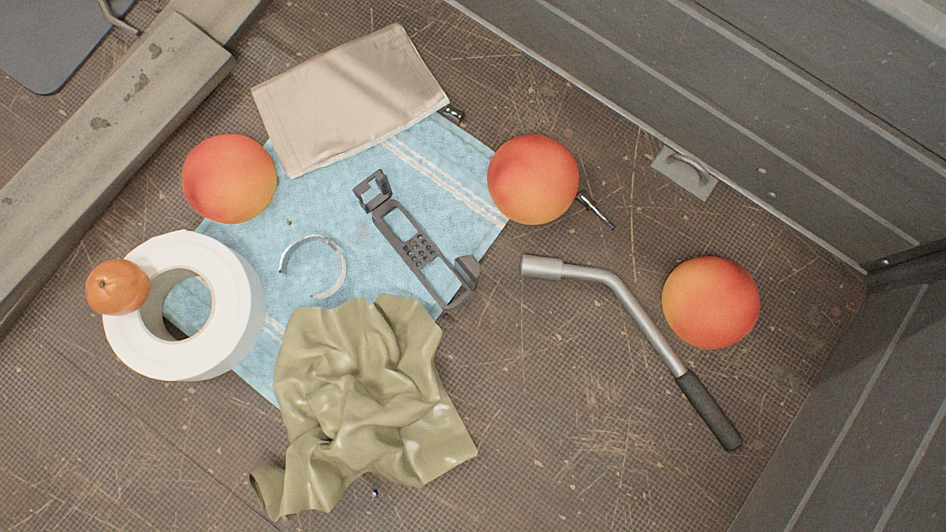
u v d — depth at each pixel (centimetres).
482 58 76.8
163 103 70.7
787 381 69.3
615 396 68.9
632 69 67.4
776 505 61.0
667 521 66.3
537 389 69.0
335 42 77.2
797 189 67.0
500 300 70.9
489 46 77.2
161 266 65.5
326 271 71.0
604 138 74.9
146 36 74.8
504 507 66.5
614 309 70.8
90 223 71.7
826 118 55.4
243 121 75.0
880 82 48.4
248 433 67.9
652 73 65.9
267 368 68.8
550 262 69.4
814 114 56.0
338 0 78.3
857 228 66.1
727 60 57.1
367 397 62.2
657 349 68.5
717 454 67.7
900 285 65.5
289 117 73.4
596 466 67.4
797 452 63.6
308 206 72.5
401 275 70.9
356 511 66.4
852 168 58.8
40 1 77.6
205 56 71.9
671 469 67.4
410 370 64.8
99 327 70.0
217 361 63.6
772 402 68.8
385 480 67.0
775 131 61.3
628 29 62.1
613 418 68.4
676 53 60.7
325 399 63.5
